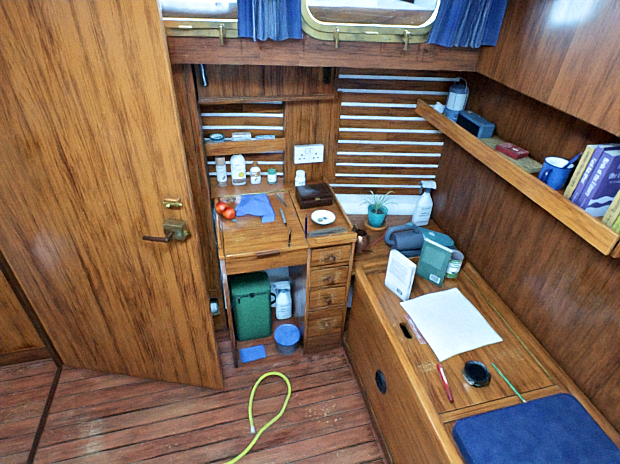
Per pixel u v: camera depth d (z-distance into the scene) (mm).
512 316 1583
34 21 961
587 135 1198
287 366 1970
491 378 1346
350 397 1846
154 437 1663
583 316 1285
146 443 1642
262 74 1565
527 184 1216
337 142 1922
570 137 1256
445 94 1816
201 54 1170
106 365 1860
